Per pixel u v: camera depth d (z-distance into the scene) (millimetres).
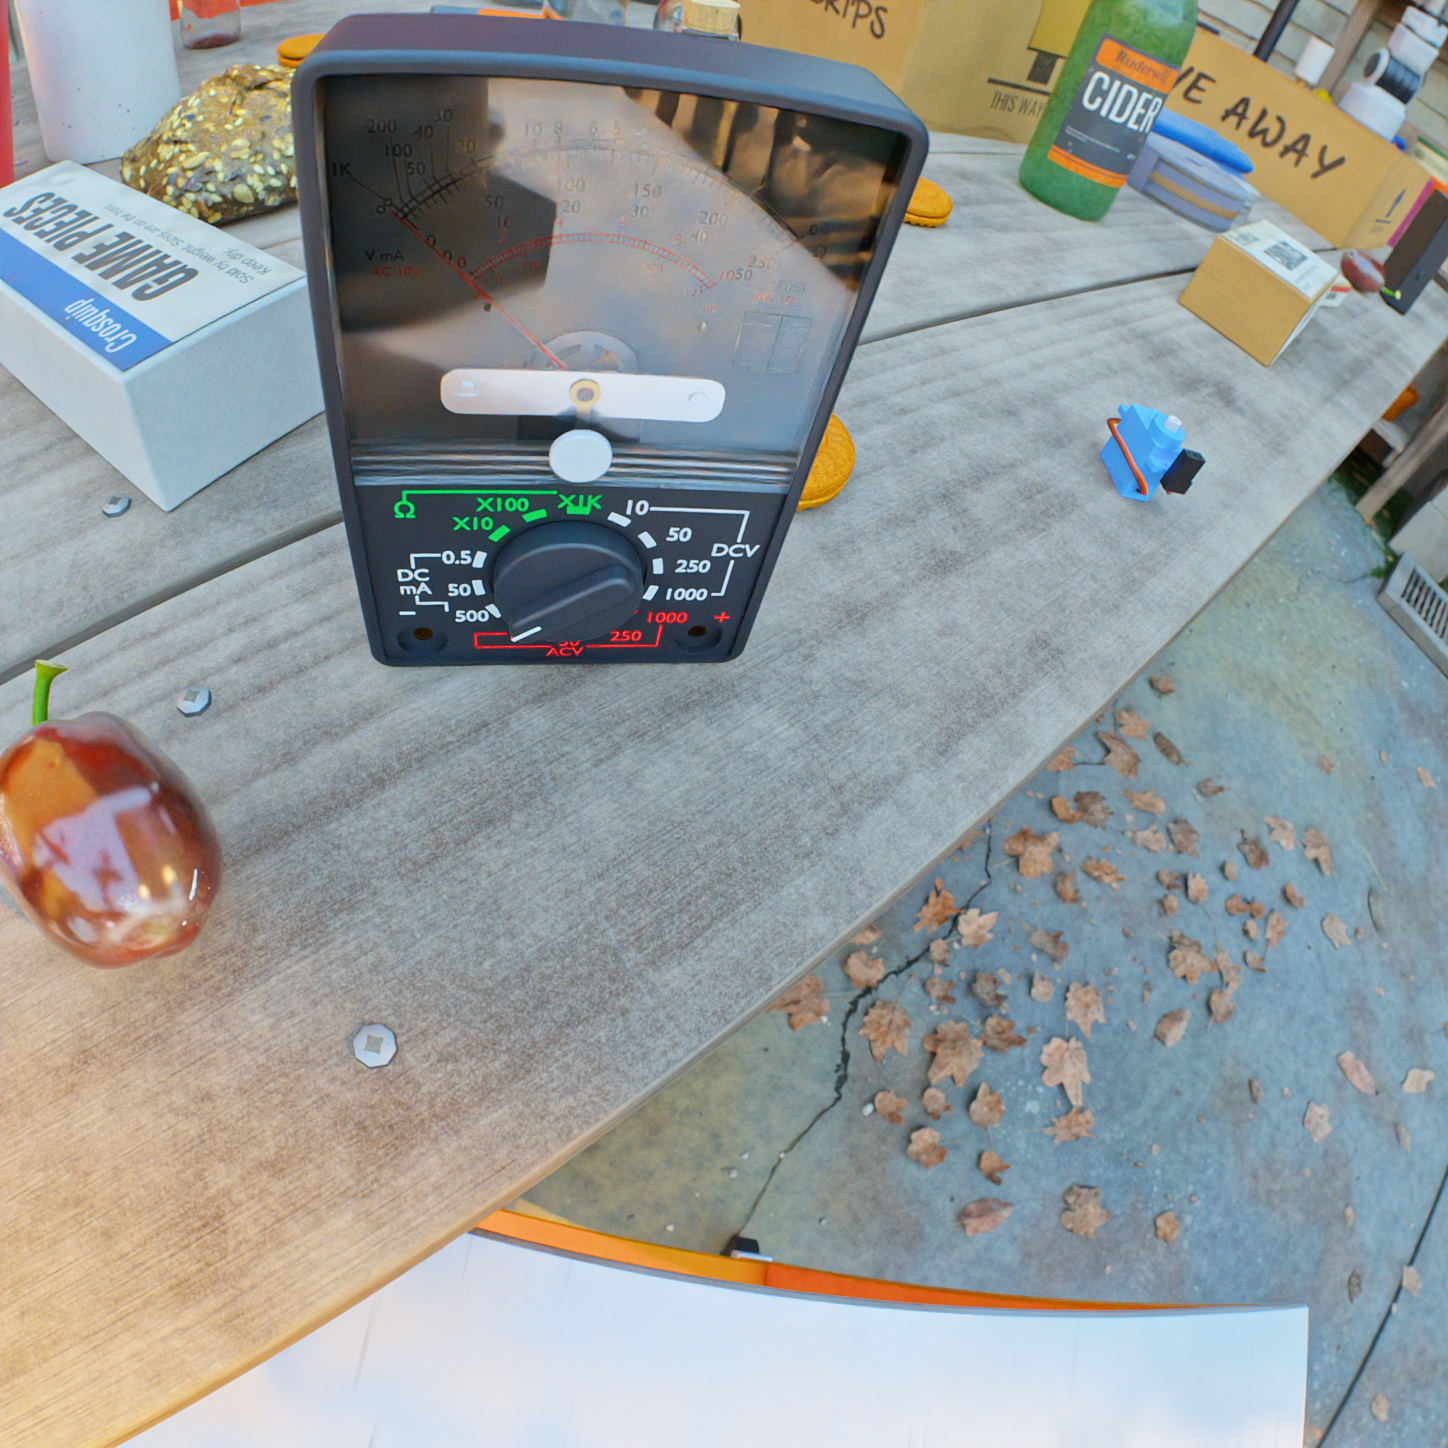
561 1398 146
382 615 150
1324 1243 870
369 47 71
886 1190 848
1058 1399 159
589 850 152
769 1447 146
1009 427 261
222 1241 102
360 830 145
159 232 173
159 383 150
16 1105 103
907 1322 167
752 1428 148
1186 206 488
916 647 196
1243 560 256
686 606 163
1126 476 252
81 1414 80
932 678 192
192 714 148
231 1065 117
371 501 127
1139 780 1249
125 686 148
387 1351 143
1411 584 1781
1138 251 414
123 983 119
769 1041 921
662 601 161
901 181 93
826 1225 816
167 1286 96
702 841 158
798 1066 911
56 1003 114
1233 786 1289
